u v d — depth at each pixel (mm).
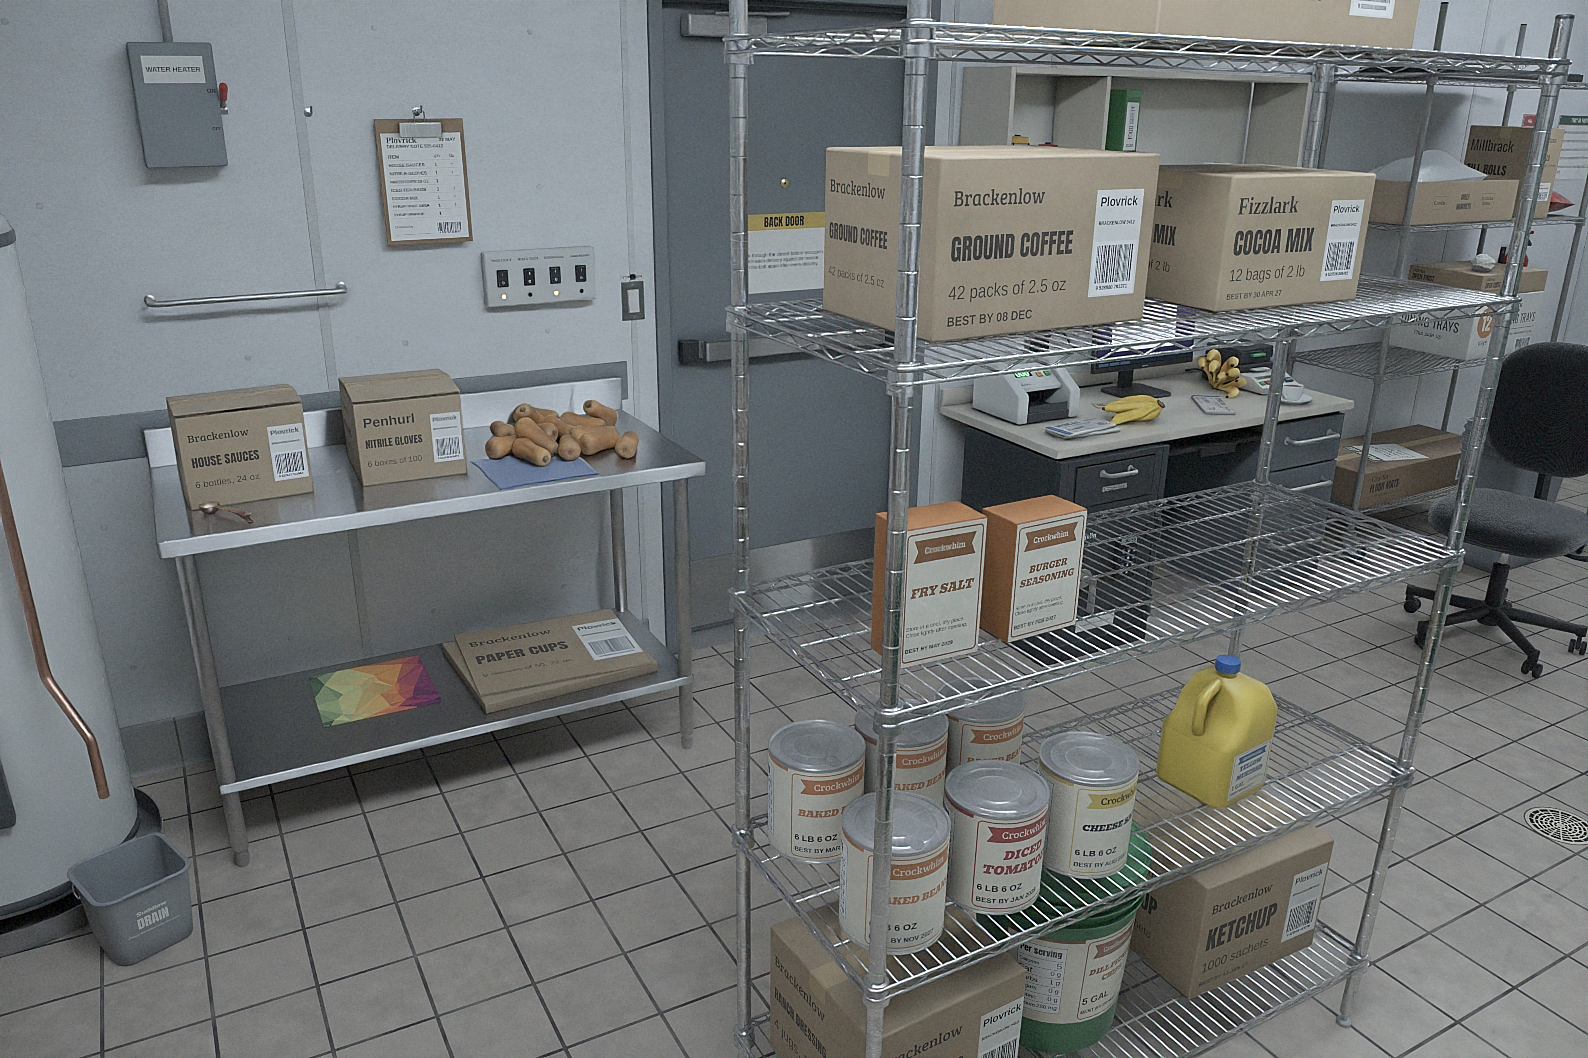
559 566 3661
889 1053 1782
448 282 3223
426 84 3035
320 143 2958
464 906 2720
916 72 1206
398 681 3246
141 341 2901
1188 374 4679
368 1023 2368
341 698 3151
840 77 3711
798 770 1830
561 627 3505
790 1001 1980
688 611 3233
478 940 2610
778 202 3745
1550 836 3006
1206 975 2206
